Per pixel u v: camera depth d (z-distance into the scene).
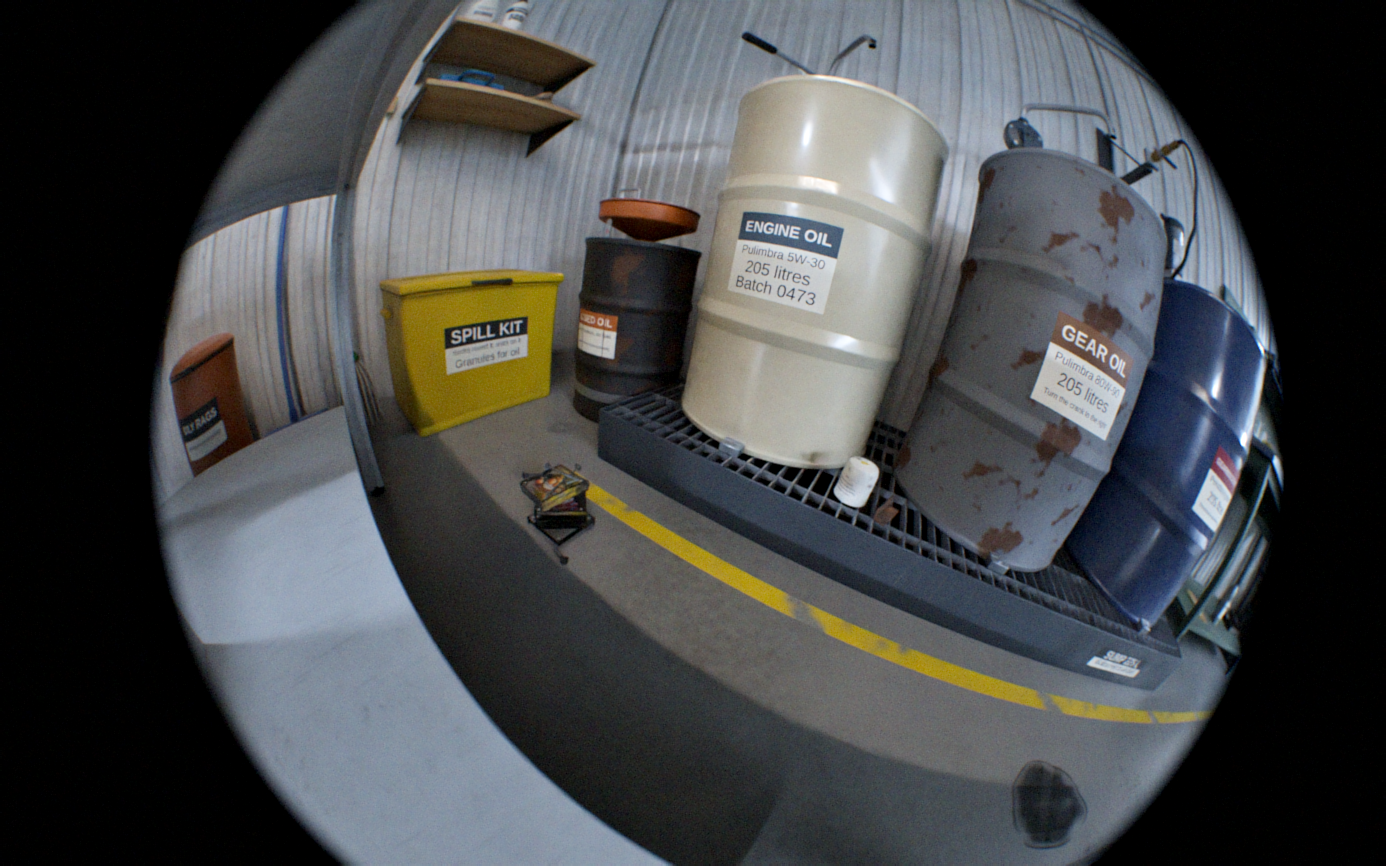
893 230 0.558
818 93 0.444
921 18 0.486
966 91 0.608
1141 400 0.440
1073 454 0.430
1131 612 0.364
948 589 0.559
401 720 0.130
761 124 0.543
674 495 0.836
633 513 0.768
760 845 0.223
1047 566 0.592
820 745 0.367
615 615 0.527
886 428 1.229
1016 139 0.468
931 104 0.728
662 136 1.296
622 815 0.242
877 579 0.635
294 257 0.396
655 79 1.169
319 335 0.602
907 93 0.750
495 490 0.720
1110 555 0.475
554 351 1.683
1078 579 0.531
